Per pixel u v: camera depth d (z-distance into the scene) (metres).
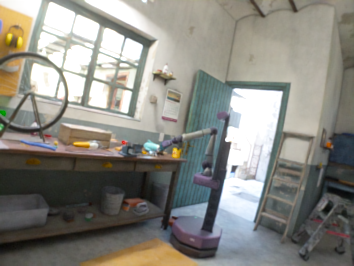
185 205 3.345
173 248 2.032
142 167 2.028
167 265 1.730
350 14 2.789
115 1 2.118
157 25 2.573
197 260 1.900
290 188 2.857
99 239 1.906
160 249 1.967
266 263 2.012
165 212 2.427
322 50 2.734
